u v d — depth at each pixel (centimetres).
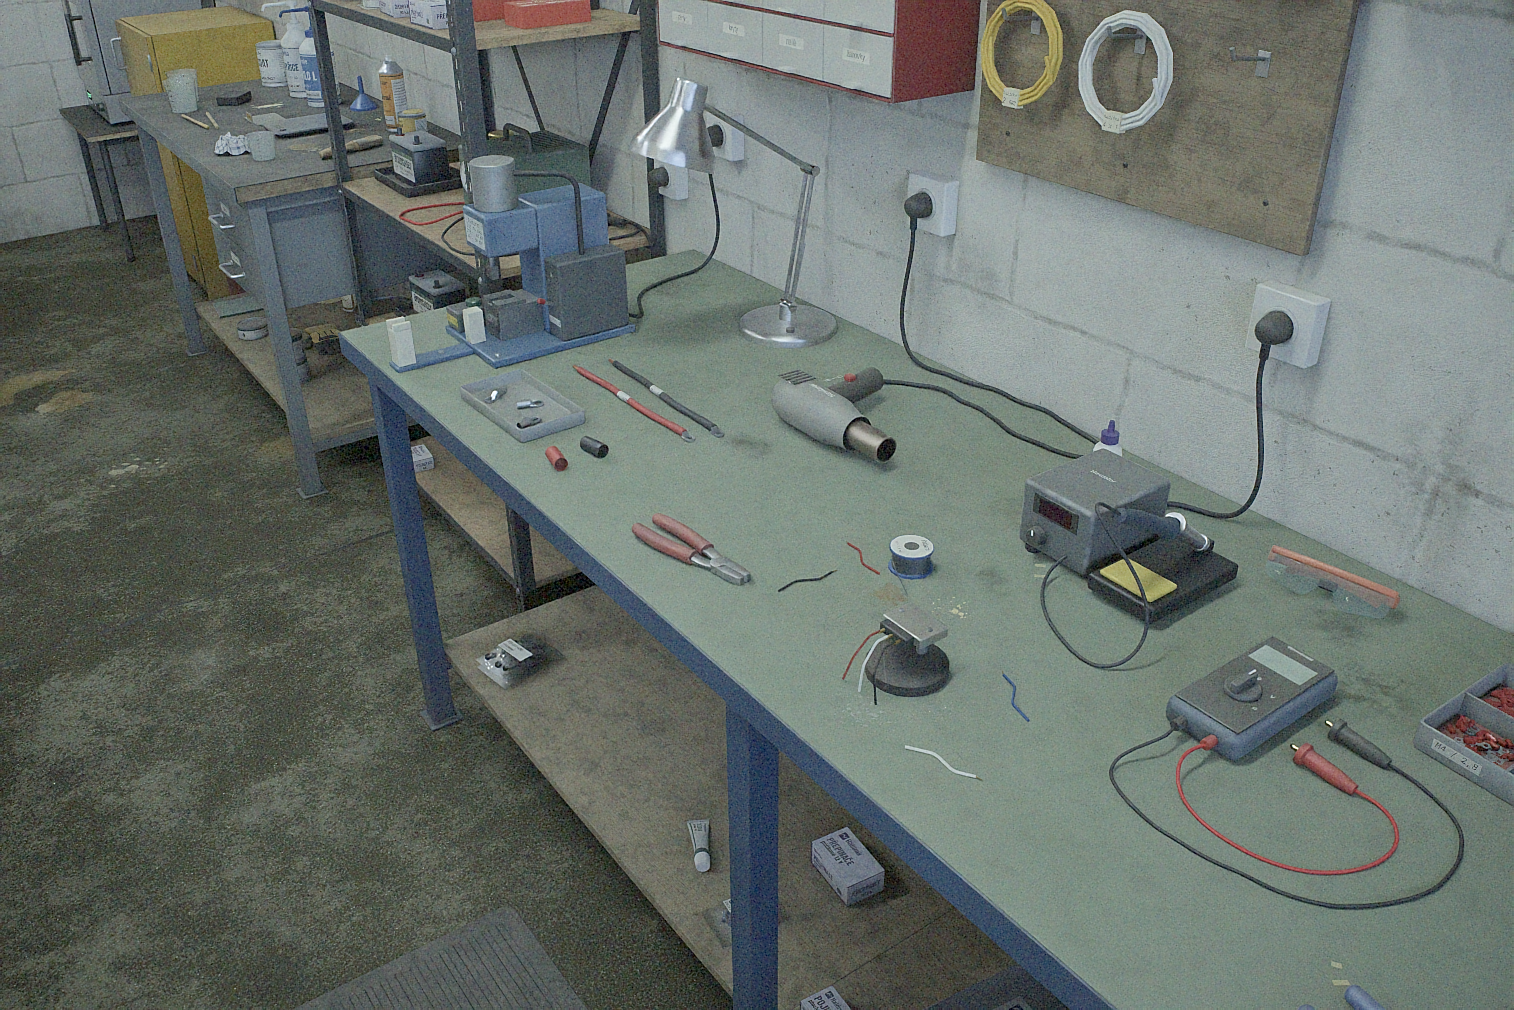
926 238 198.7
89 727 256.4
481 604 295.6
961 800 115.2
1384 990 95.7
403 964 203.2
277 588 302.1
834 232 217.6
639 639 254.3
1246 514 160.3
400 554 238.8
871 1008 176.0
